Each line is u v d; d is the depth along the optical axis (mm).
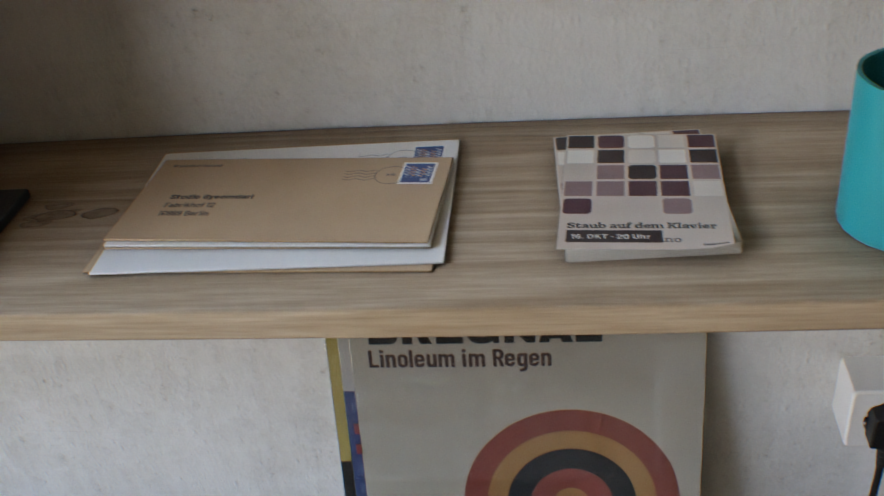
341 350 885
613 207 619
